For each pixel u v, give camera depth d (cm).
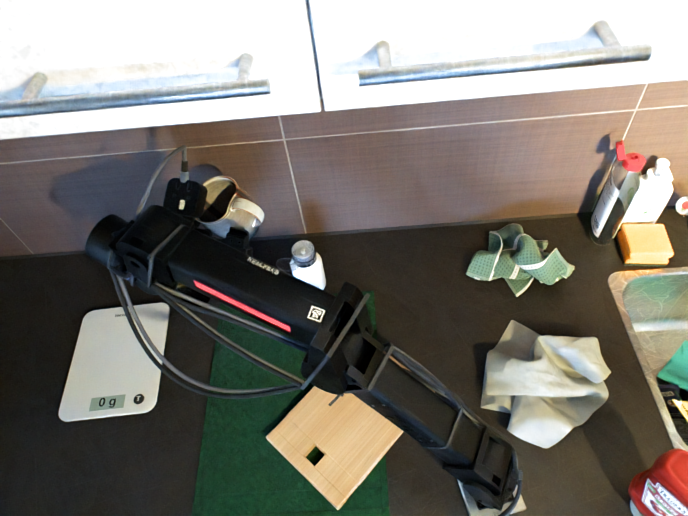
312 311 55.5
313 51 40.1
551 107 86.9
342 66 40.2
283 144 91.3
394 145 92.3
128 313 64.7
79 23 36.8
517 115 87.9
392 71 36.0
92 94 37.1
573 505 75.9
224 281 56.3
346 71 40.5
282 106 42.9
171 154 63.9
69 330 101.4
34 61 39.0
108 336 97.7
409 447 82.8
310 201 103.1
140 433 87.7
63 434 88.7
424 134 90.6
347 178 98.4
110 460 85.3
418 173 97.9
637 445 80.2
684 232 103.7
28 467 85.7
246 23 37.2
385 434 82.3
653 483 66.4
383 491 78.7
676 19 38.0
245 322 63.5
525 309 96.1
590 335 91.9
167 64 39.6
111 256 64.2
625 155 89.5
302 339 57.3
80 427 89.2
